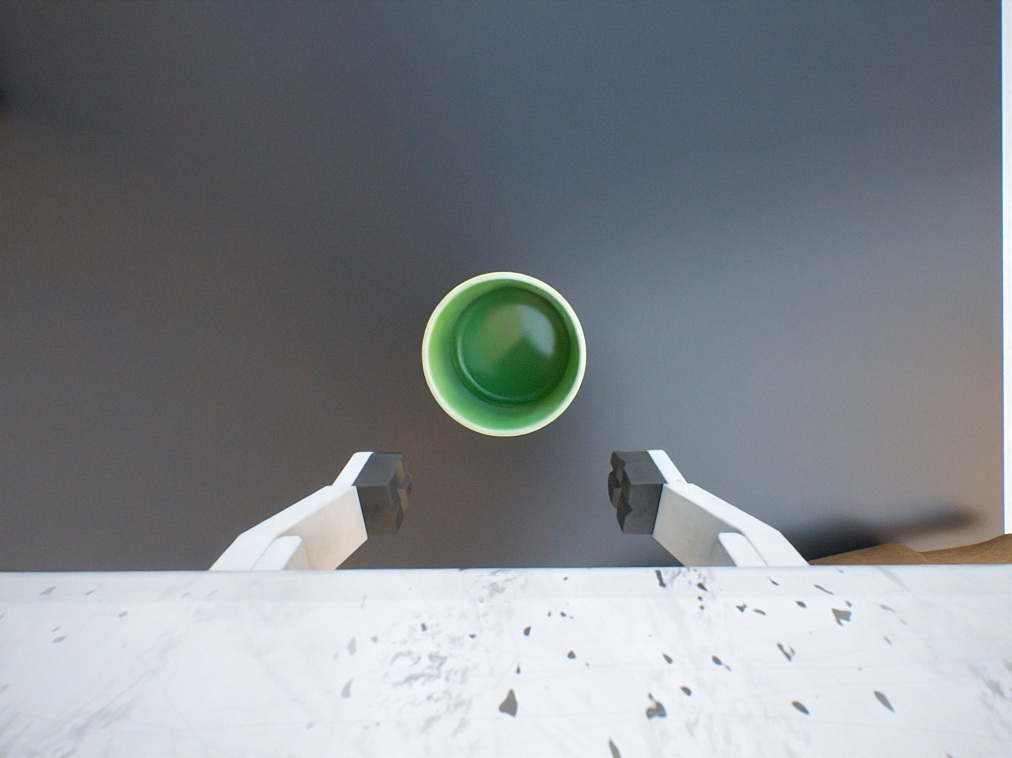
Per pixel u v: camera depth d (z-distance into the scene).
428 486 0.272
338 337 0.257
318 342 0.258
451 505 0.273
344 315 0.254
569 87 0.225
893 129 0.220
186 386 0.269
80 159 0.247
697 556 0.084
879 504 0.257
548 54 0.223
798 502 0.259
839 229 0.230
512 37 0.222
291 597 0.052
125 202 0.250
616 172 0.231
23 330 0.268
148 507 0.286
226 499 0.282
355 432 0.268
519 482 0.267
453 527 0.276
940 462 0.250
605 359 0.250
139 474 0.282
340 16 0.225
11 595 0.052
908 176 0.223
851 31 0.213
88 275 0.259
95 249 0.256
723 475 0.259
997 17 0.208
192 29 0.231
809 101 0.220
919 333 0.237
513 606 0.050
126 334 0.265
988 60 0.212
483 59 0.225
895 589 0.053
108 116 0.241
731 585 0.054
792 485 0.257
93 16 0.232
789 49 0.216
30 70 0.239
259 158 0.241
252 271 0.253
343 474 0.092
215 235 0.250
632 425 0.256
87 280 0.260
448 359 0.207
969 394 0.242
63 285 0.261
